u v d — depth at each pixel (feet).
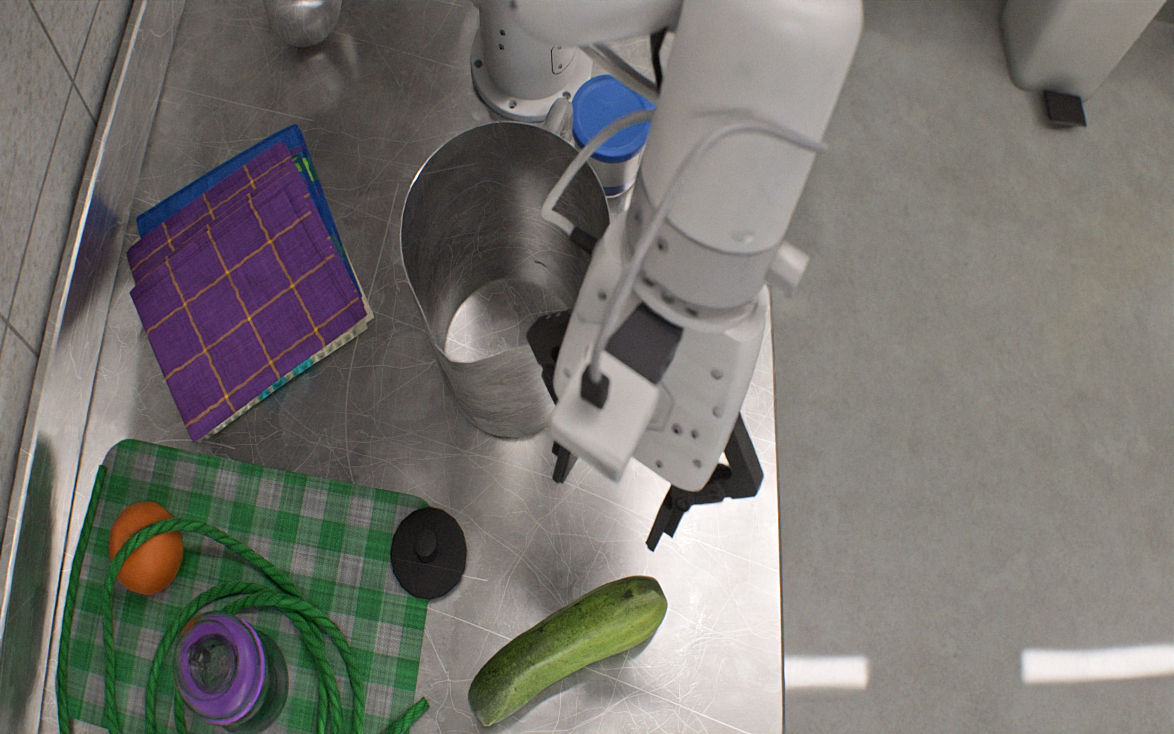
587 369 1.226
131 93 2.652
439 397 2.566
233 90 2.888
